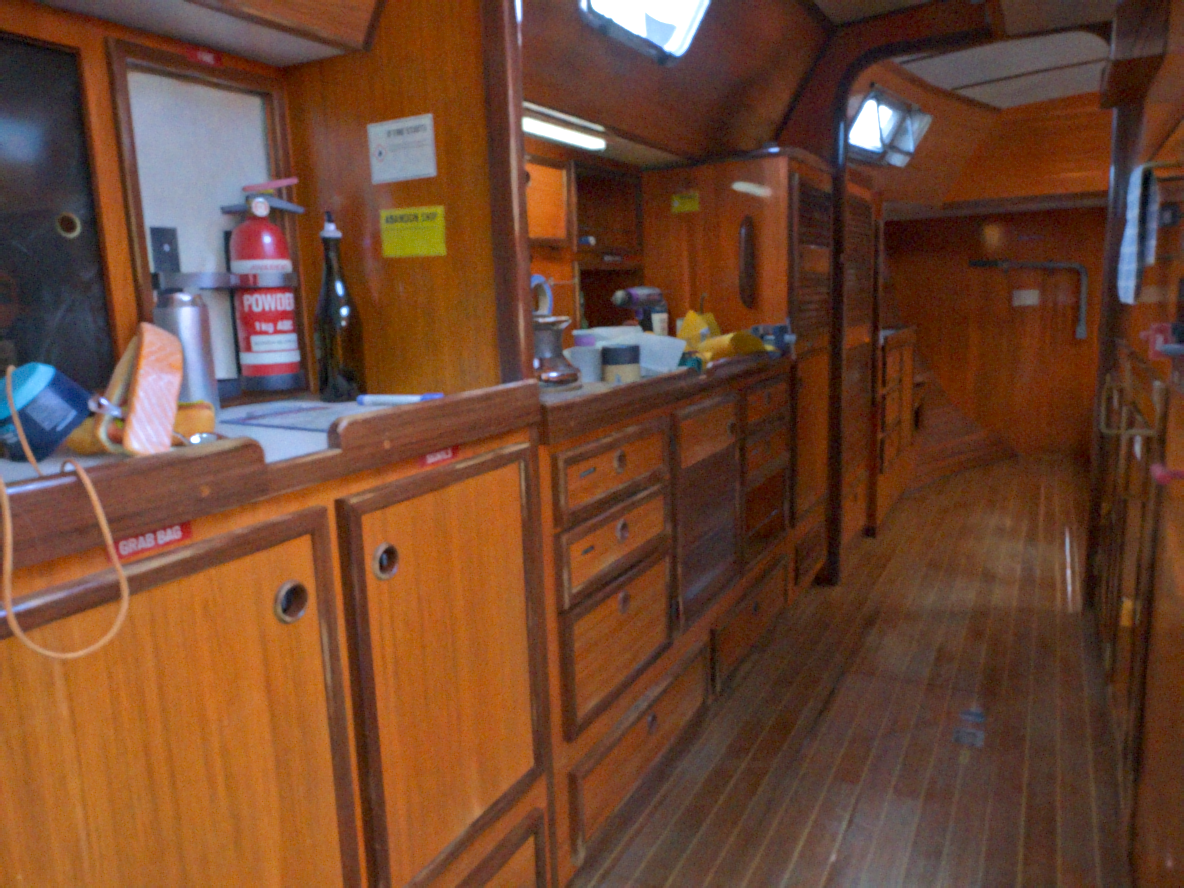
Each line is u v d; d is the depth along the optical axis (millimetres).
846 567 3290
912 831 1698
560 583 1363
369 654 965
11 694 636
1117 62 1721
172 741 757
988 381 5245
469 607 1143
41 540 642
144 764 734
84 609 675
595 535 1455
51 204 1153
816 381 2781
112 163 1136
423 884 1072
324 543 896
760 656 2527
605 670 1514
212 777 796
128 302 1165
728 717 2175
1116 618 1883
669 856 1650
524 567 1257
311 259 1421
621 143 2218
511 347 1261
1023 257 5049
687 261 2591
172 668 753
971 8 2614
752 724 2136
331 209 1384
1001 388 5218
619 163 2484
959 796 1807
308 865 908
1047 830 1686
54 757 666
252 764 836
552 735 1385
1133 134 2300
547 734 1370
